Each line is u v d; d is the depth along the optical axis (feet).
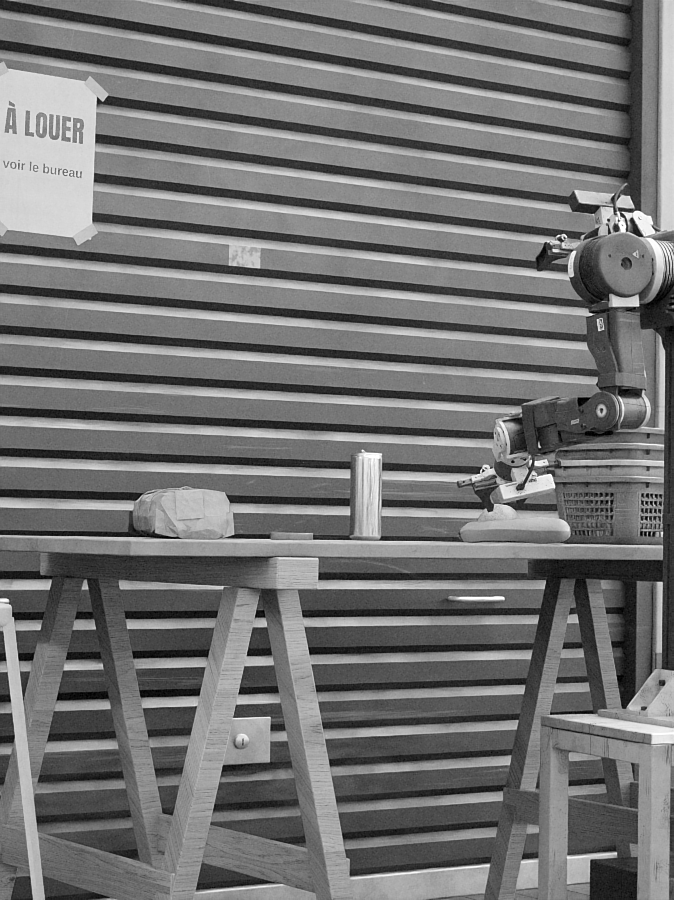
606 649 13.575
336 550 10.008
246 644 9.952
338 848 10.218
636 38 15.598
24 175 12.844
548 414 10.921
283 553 9.835
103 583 11.562
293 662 10.097
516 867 13.126
